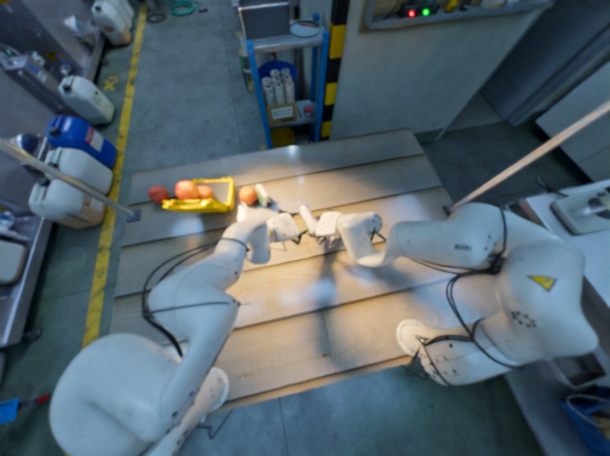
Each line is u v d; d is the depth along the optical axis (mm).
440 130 1935
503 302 292
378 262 493
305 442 1152
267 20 979
